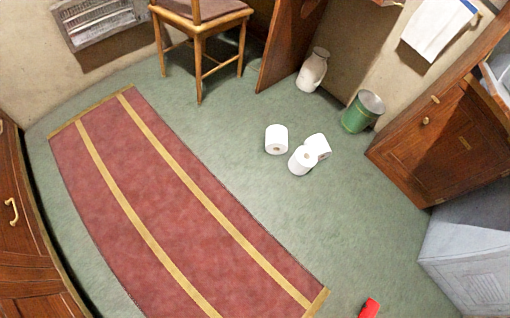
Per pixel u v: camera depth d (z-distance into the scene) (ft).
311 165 2.905
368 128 4.104
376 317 2.345
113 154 2.767
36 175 2.321
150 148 2.935
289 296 2.345
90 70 3.063
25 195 1.779
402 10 2.283
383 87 3.379
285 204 2.943
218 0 2.618
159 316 1.959
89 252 2.100
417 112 2.451
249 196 2.898
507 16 0.917
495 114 1.547
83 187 2.442
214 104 3.581
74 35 2.281
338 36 3.380
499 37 1.071
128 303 1.951
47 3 1.623
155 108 3.308
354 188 3.305
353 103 3.442
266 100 3.871
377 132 4.083
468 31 1.717
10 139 1.940
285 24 2.746
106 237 2.234
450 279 2.371
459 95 1.848
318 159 3.316
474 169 2.136
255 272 2.421
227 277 2.333
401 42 2.629
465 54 1.826
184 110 3.398
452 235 2.489
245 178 3.018
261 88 3.840
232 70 4.122
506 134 1.520
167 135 3.095
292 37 3.195
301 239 2.739
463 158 2.218
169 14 2.316
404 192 3.444
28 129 2.601
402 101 3.251
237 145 3.263
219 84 3.849
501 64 1.196
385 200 3.317
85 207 2.330
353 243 2.840
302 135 3.624
